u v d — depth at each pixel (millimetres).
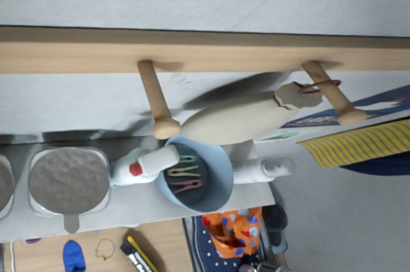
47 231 510
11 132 481
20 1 177
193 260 1026
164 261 952
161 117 204
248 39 239
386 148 888
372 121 811
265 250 1095
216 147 588
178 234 999
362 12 234
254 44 238
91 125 494
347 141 982
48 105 369
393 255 1251
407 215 1207
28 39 195
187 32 228
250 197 618
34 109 379
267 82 379
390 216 1264
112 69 247
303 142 1097
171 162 375
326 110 590
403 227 1219
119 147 609
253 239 1048
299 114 605
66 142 590
